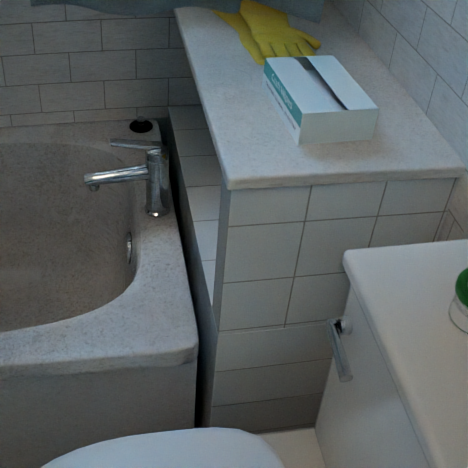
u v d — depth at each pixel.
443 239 0.907
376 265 0.754
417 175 0.825
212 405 1.114
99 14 1.317
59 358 0.962
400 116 0.921
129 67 1.415
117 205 1.441
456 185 0.859
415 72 0.949
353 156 0.829
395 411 0.666
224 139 0.839
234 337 0.992
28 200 1.509
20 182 1.476
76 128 1.462
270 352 1.036
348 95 0.854
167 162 1.167
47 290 1.563
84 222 1.536
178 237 1.194
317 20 0.753
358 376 0.775
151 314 1.044
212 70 0.991
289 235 0.864
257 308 0.955
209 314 1.056
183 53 1.416
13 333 0.992
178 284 1.100
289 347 1.037
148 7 0.680
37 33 1.318
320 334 1.029
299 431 1.002
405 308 0.703
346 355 0.815
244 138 0.844
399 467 0.663
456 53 0.826
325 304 0.979
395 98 0.964
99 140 1.428
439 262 0.765
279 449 0.975
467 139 0.821
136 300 1.065
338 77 0.894
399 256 0.769
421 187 0.849
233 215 0.821
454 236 0.875
